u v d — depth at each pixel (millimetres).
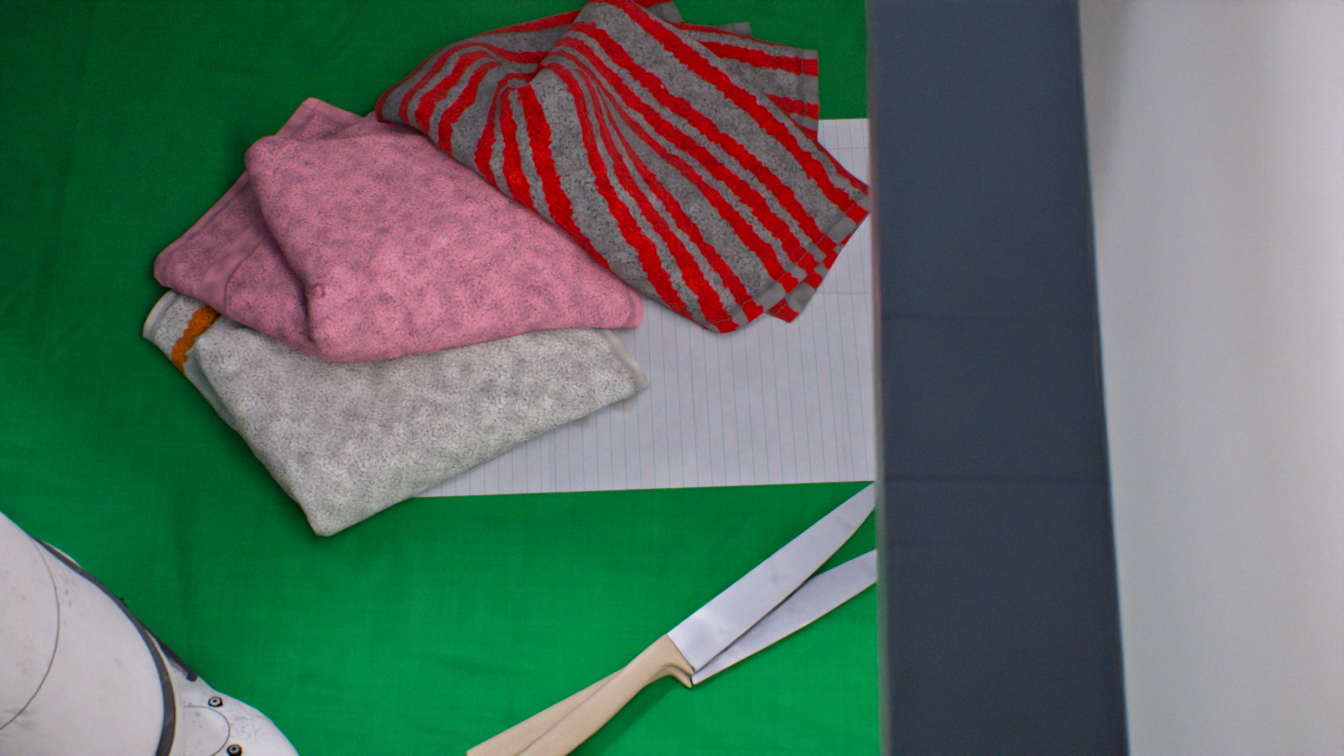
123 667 716
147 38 1208
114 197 1166
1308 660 626
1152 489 828
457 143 1101
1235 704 703
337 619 1069
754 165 1147
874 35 384
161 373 1123
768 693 1056
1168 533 801
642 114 1154
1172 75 813
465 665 1060
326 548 1084
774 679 1058
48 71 1198
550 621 1069
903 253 364
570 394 1092
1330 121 618
